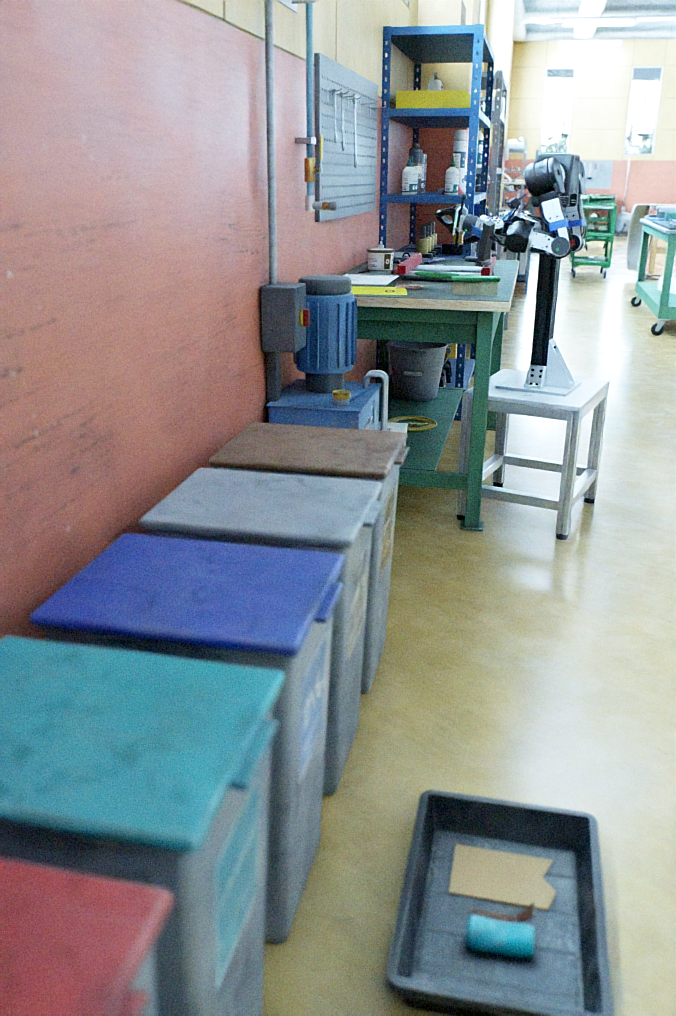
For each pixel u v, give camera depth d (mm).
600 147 18194
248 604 1279
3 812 865
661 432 4245
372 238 4032
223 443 2223
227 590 1321
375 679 2159
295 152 2648
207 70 1907
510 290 2995
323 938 1423
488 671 2196
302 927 1444
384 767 1838
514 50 17915
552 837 1607
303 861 1477
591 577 2711
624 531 3062
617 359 5923
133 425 1694
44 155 1308
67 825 851
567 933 1428
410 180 4187
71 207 1398
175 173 1787
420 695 2093
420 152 4394
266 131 2353
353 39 3307
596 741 1925
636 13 14977
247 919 1116
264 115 2324
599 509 3262
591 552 2890
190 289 1920
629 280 10415
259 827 1121
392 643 2325
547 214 2700
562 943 1409
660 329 6774
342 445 2027
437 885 1526
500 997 1235
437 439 3442
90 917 738
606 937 1333
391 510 2092
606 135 18090
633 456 3880
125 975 686
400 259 3831
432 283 3171
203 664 1122
